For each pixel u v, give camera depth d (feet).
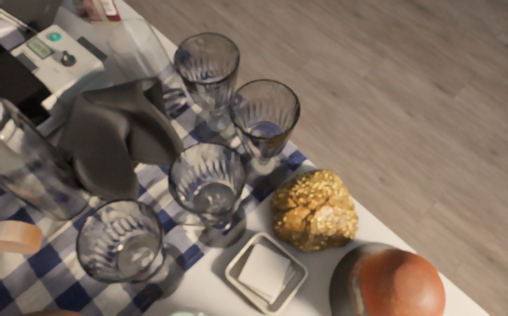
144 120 1.769
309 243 1.592
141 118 1.774
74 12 2.277
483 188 4.641
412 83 5.366
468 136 4.977
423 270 1.274
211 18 5.899
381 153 4.846
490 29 5.863
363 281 1.352
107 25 2.223
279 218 1.637
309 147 4.873
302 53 5.595
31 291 1.548
